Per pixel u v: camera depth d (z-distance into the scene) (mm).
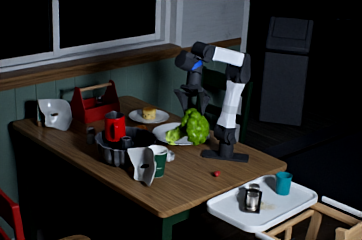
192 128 2516
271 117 5375
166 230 2478
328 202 2529
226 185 2614
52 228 3567
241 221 2356
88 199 3682
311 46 5301
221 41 4026
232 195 2543
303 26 5188
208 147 2966
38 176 3408
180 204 2449
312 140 5088
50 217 3537
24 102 3216
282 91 5277
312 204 2513
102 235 3658
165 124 3159
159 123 3219
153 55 3685
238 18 4074
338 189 4309
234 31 4084
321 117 5595
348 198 4197
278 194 2563
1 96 3121
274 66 5226
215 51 2585
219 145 2847
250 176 2701
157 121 3222
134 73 3634
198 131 2527
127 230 3720
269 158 2879
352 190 4306
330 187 4332
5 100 3142
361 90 5446
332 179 4448
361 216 2436
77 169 2868
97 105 3305
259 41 7722
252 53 7482
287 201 2515
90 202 3698
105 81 3514
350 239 2091
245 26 4130
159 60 3729
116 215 3863
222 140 2803
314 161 4716
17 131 3113
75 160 2775
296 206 2481
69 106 3088
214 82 3708
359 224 2120
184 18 3769
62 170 3498
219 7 3933
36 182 3406
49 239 3576
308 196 2562
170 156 2789
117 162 2698
